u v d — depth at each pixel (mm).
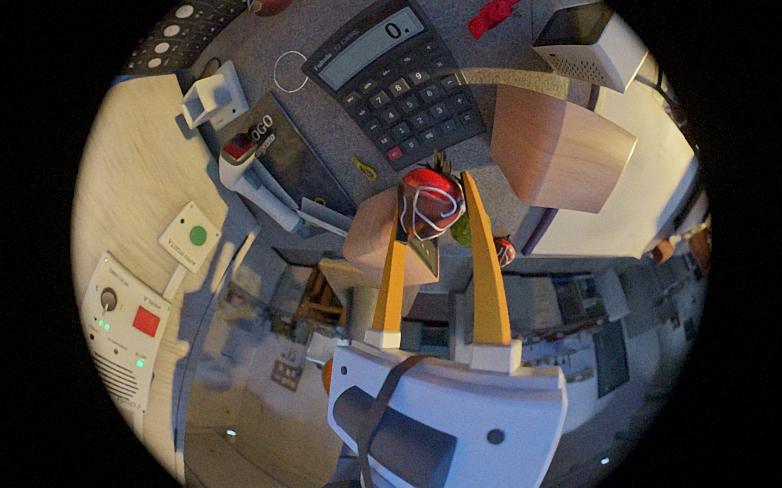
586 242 226
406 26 76
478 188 213
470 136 156
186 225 145
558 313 1545
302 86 136
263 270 2196
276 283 2450
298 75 126
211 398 1123
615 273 1573
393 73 113
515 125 98
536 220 230
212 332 1554
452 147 179
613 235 190
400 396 59
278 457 1049
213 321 1601
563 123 57
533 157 85
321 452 1231
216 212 215
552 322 1505
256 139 182
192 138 141
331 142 193
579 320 1501
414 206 99
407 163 194
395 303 111
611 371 962
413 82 118
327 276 680
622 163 51
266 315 2223
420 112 141
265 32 77
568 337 1699
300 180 235
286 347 2323
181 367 109
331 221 296
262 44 88
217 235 200
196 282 175
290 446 1233
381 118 154
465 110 134
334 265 615
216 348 1546
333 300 2825
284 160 209
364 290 683
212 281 207
